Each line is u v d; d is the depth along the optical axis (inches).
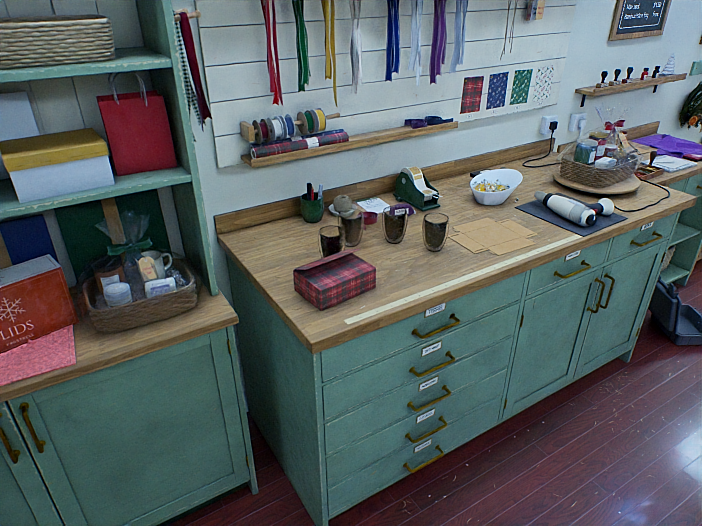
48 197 50.03
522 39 87.10
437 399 67.66
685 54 115.81
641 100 114.40
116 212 62.99
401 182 81.83
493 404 79.29
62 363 52.22
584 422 87.78
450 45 79.81
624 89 101.91
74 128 57.85
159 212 65.67
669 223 84.71
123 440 60.07
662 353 103.28
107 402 56.80
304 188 77.84
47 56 45.57
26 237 58.85
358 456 66.17
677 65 115.99
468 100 86.49
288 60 67.24
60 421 54.77
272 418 76.82
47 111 55.80
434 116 82.91
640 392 93.86
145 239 57.16
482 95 87.72
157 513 67.47
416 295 58.54
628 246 80.59
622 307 89.55
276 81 66.29
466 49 81.77
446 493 76.13
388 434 67.64
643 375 97.76
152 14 51.17
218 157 67.82
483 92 87.55
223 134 66.86
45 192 49.70
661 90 116.86
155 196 64.84
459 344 67.45
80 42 46.43
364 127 77.88
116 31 56.02
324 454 62.23
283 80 68.03
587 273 77.69
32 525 58.45
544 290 73.00
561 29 90.93
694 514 72.86
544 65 92.51
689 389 94.41
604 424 87.36
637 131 117.31
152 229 65.84
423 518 72.70
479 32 81.69
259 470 79.94
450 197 83.63
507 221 75.27
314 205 73.61
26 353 53.65
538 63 91.51
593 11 94.43
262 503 74.98
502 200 80.20
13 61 44.64
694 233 116.86
